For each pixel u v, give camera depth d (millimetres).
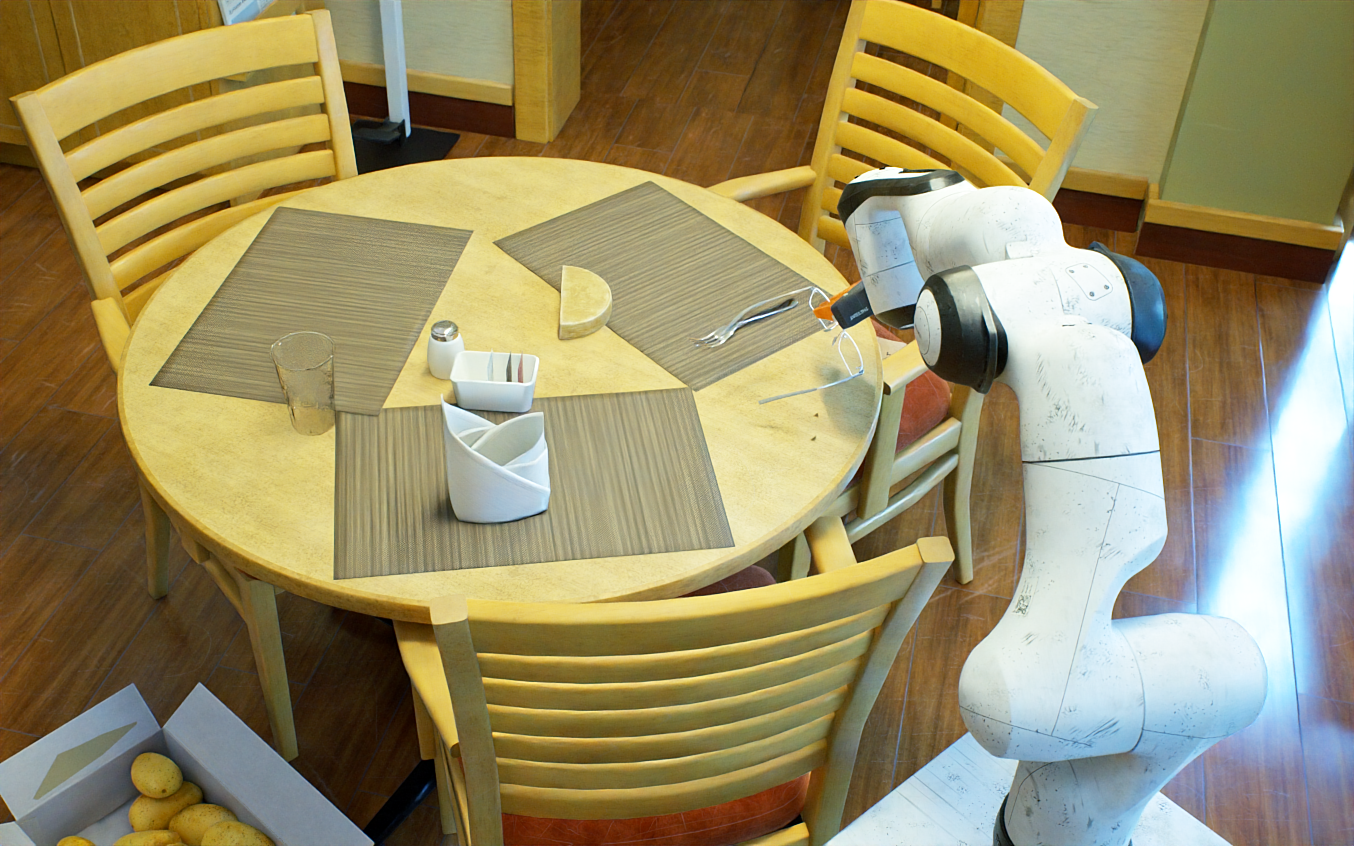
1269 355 3321
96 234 2150
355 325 2063
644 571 1720
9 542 2731
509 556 1730
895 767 2415
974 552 2804
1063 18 3425
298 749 2399
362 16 3843
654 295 2145
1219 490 2966
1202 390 3214
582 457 1868
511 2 3722
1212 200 3502
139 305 2247
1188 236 3554
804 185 2547
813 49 4418
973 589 2730
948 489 2561
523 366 1951
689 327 2089
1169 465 3019
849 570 1399
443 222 2276
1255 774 2431
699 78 4248
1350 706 2549
